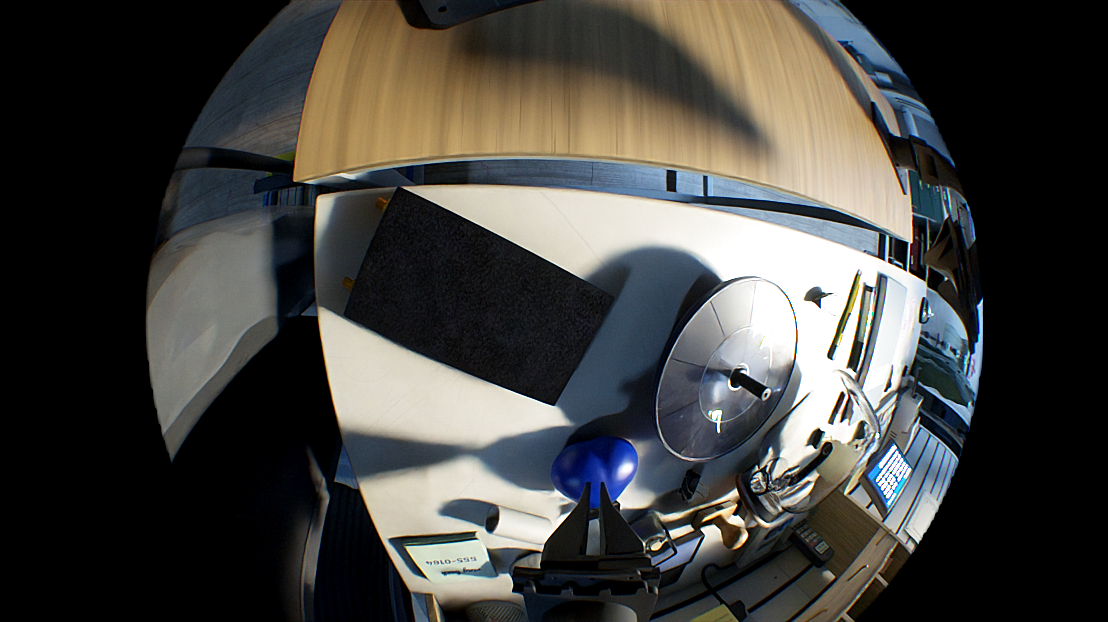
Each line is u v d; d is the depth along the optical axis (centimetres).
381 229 18.1
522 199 22.6
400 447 24.7
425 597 29.6
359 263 20.5
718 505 38.5
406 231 18.6
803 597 35.0
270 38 45.6
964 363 79.6
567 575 15.3
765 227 29.1
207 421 18.5
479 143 18.4
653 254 26.4
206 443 15.5
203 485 10.5
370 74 14.8
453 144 18.0
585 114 19.6
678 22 18.8
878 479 46.4
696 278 28.1
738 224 28.0
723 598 43.1
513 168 105.5
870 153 29.8
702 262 27.9
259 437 21.6
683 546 38.1
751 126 23.0
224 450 16.9
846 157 27.8
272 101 66.6
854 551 34.0
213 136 53.9
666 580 42.8
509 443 27.3
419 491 26.2
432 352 20.9
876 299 41.6
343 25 12.1
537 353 22.8
